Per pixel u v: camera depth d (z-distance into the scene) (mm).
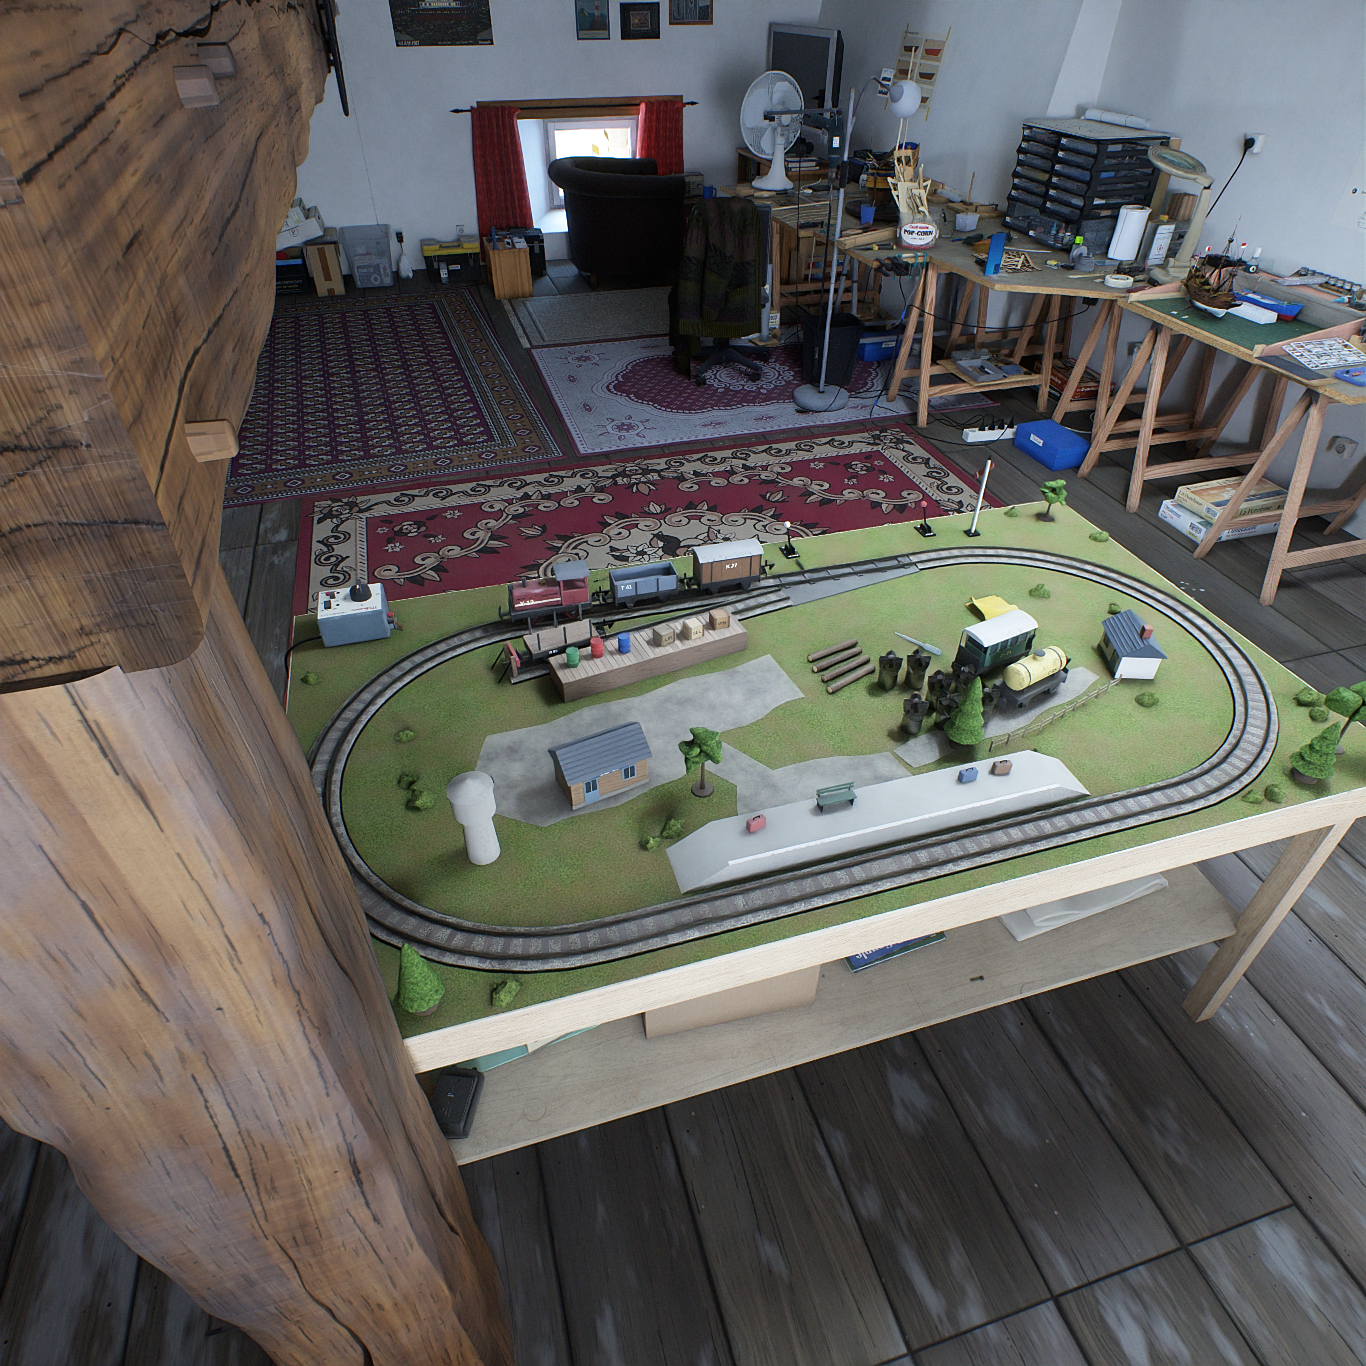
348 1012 691
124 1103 606
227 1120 650
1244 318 3261
